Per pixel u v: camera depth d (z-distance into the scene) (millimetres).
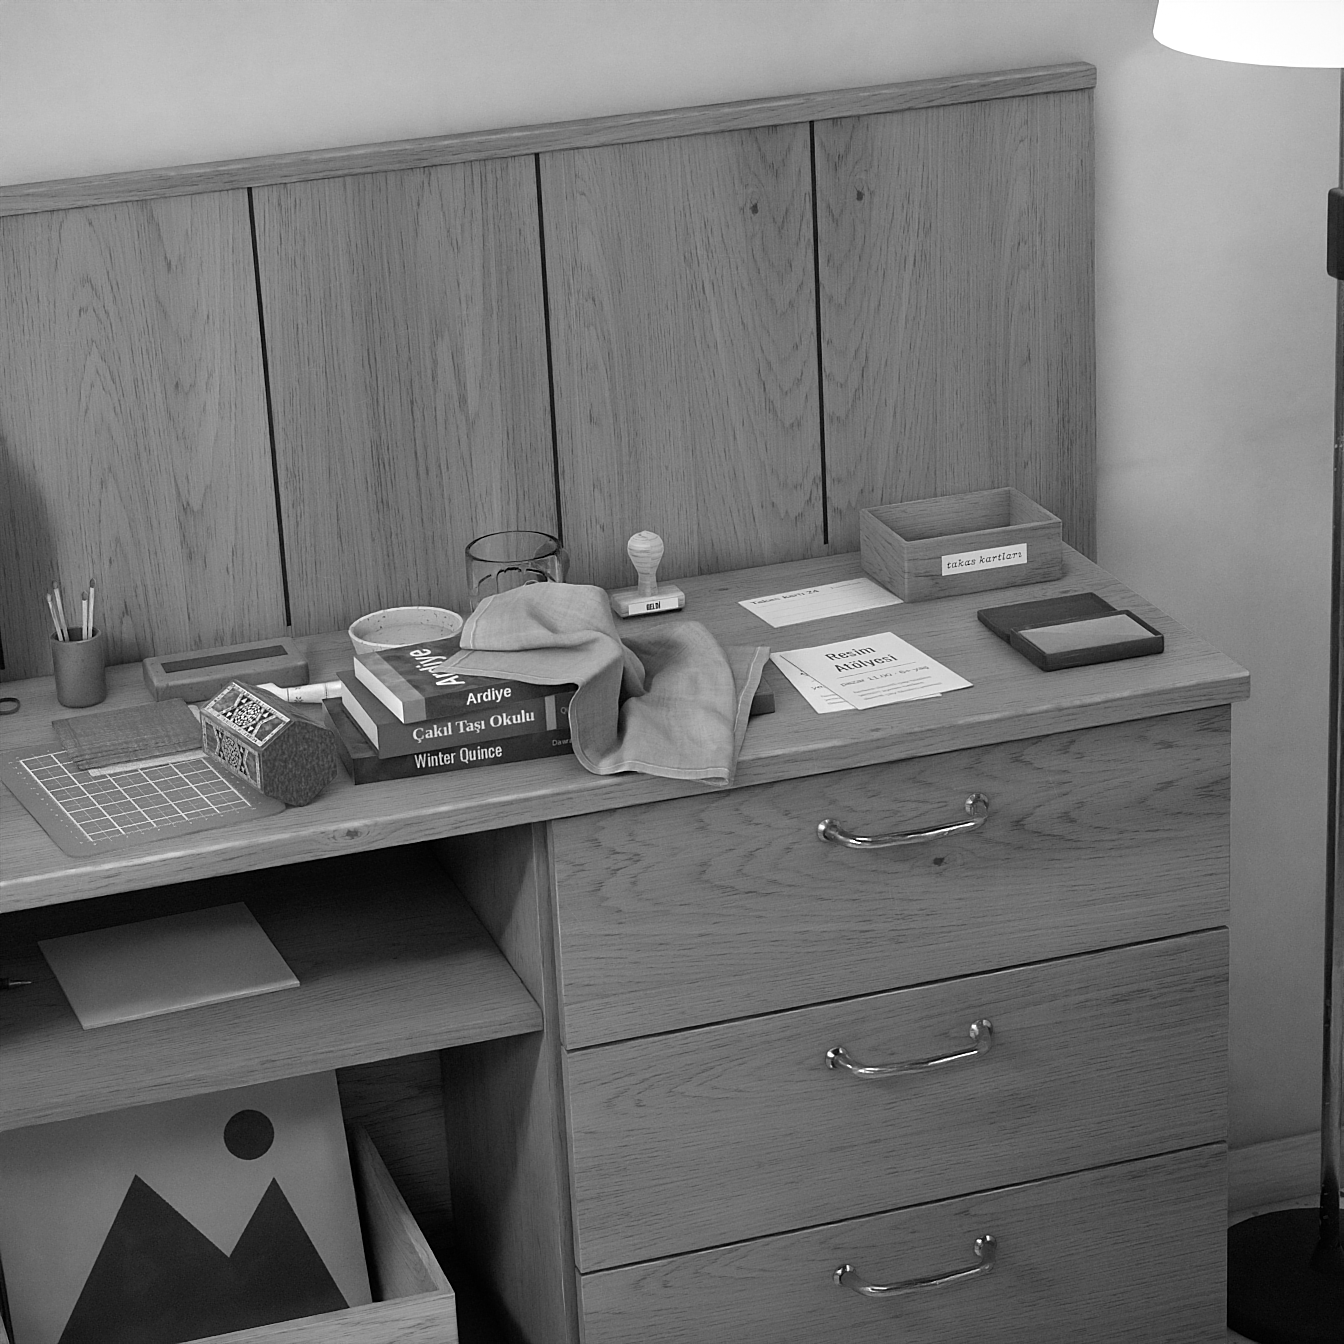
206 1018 2889
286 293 3032
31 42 2919
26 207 2933
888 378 3232
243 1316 3166
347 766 2828
